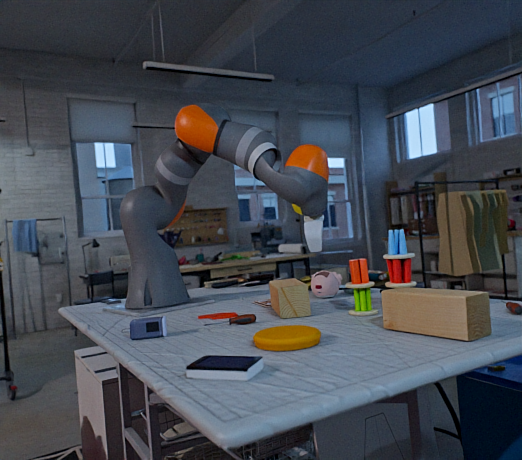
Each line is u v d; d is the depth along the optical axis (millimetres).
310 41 7666
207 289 2230
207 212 8435
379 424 1502
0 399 3921
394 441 1516
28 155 7103
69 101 7461
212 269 4727
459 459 2351
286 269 9269
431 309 999
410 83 10173
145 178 7956
